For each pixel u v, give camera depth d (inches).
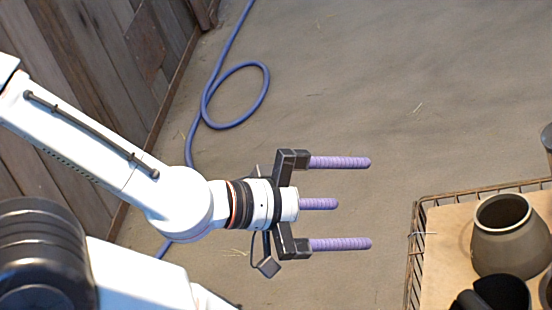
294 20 166.45
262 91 148.11
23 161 112.25
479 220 58.41
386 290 104.90
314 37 158.77
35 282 28.08
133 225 131.93
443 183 116.56
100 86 134.54
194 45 170.60
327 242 48.55
